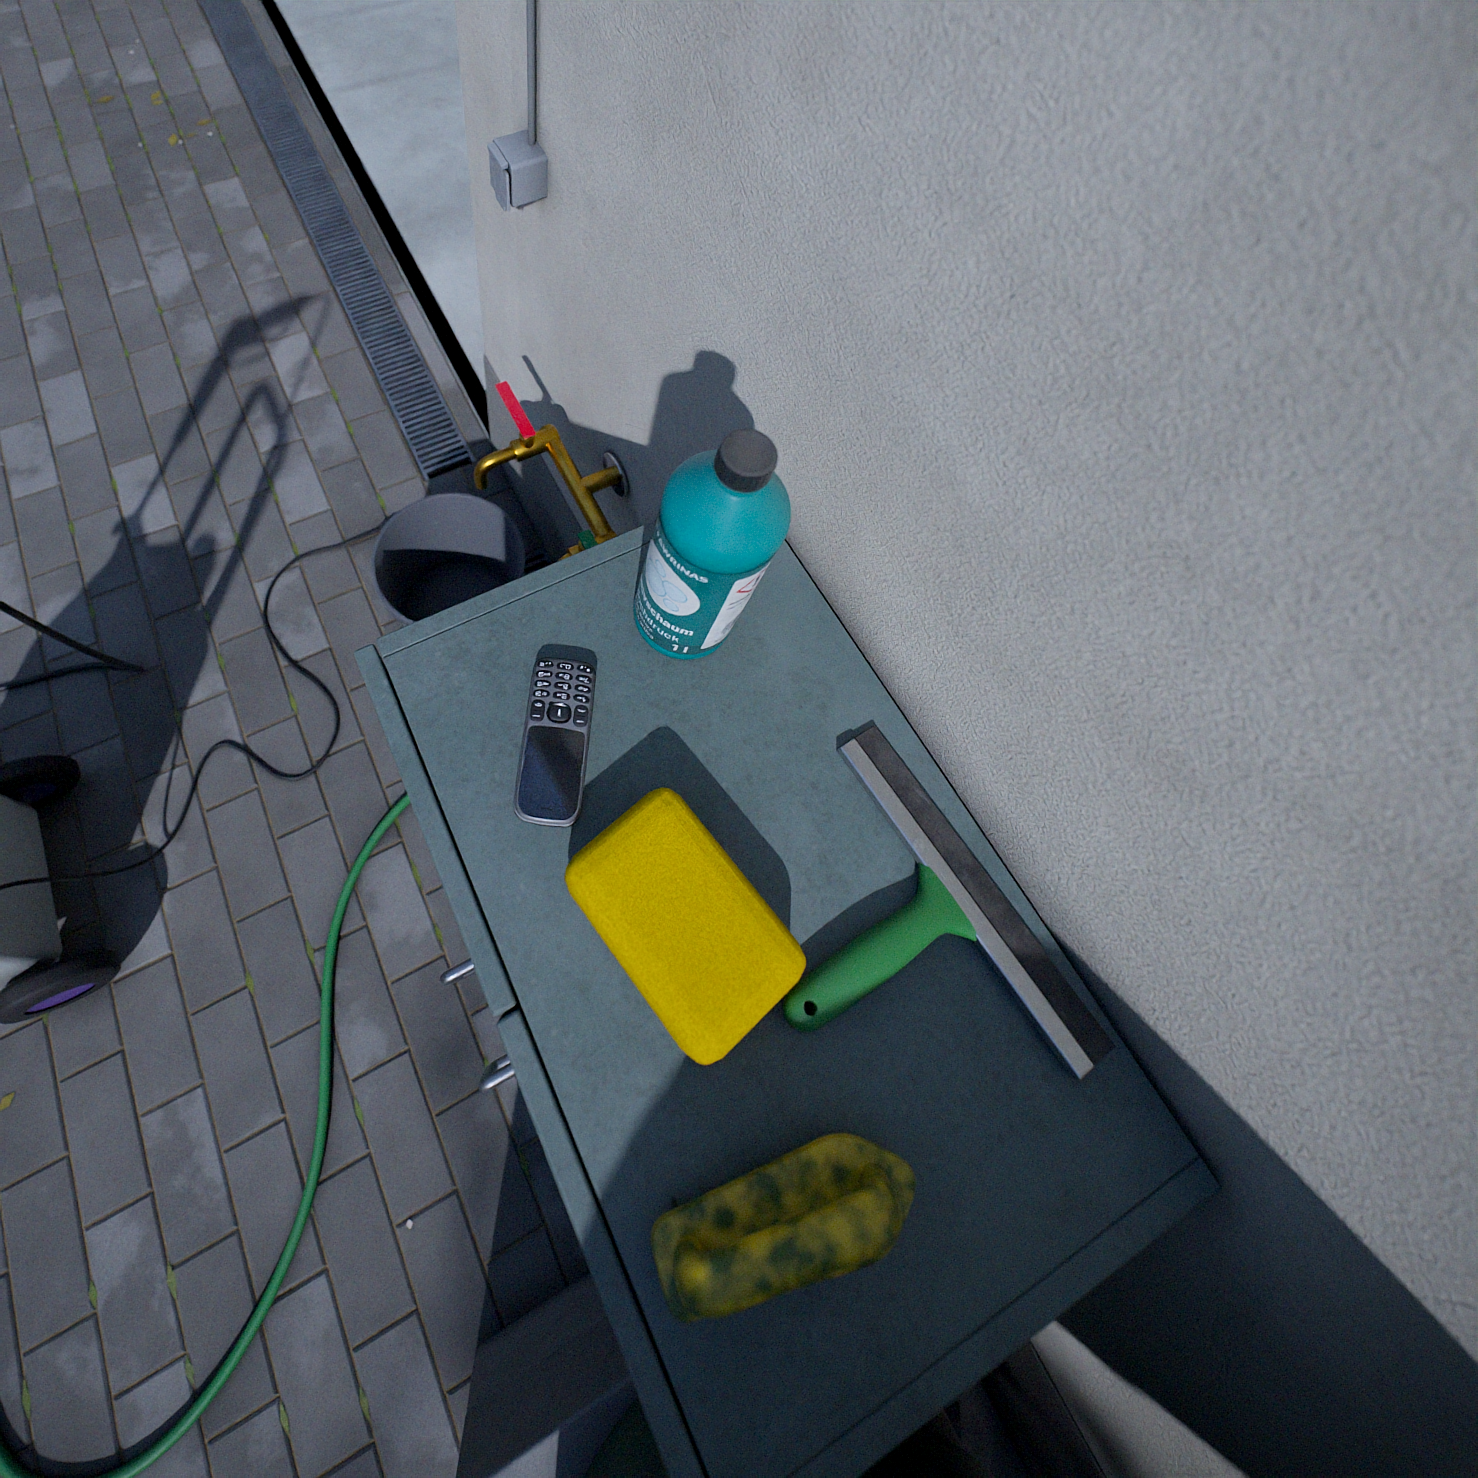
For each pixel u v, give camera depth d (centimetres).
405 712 64.6
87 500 175.4
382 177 225.9
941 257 45.3
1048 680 50.3
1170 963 49.9
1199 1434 67.7
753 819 61.8
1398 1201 41.4
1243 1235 53.2
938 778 63.8
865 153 47.6
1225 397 34.2
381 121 236.9
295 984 135.0
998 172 40.0
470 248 214.7
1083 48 34.1
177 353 194.8
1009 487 47.2
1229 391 34.0
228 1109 126.7
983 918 58.1
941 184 43.4
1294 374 31.5
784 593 70.7
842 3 44.9
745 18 52.6
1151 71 32.1
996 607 52.1
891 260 48.9
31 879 117.2
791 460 68.3
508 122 98.7
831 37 46.6
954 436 49.7
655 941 52.7
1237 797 41.1
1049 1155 52.8
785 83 51.5
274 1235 120.0
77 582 166.5
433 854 59.9
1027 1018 56.4
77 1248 118.4
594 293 94.3
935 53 40.7
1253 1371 57.8
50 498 175.2
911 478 54.9
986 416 46.7
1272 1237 50.8
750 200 59.6
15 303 199.9
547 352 119.9
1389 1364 46.1
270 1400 112.1
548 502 154.4
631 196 76.6
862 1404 46.9
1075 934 57.4
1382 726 33.5
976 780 61.3
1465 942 33.7
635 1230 50.2
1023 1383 100.1
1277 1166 48.2
